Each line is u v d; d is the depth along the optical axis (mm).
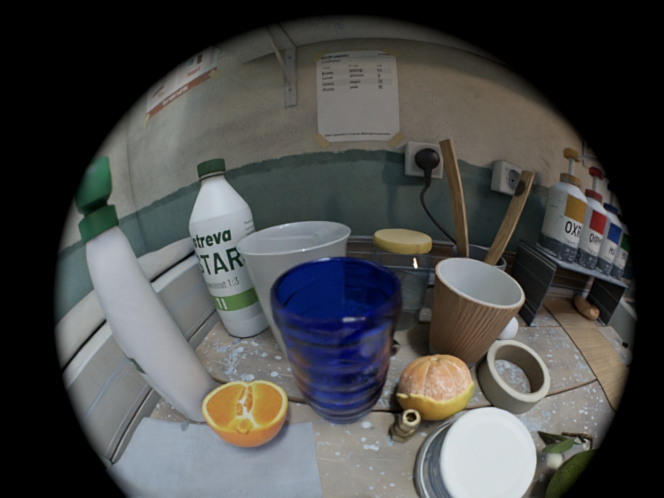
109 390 115
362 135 277
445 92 195
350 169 319
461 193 185
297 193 356
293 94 229
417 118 242
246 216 208
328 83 216
